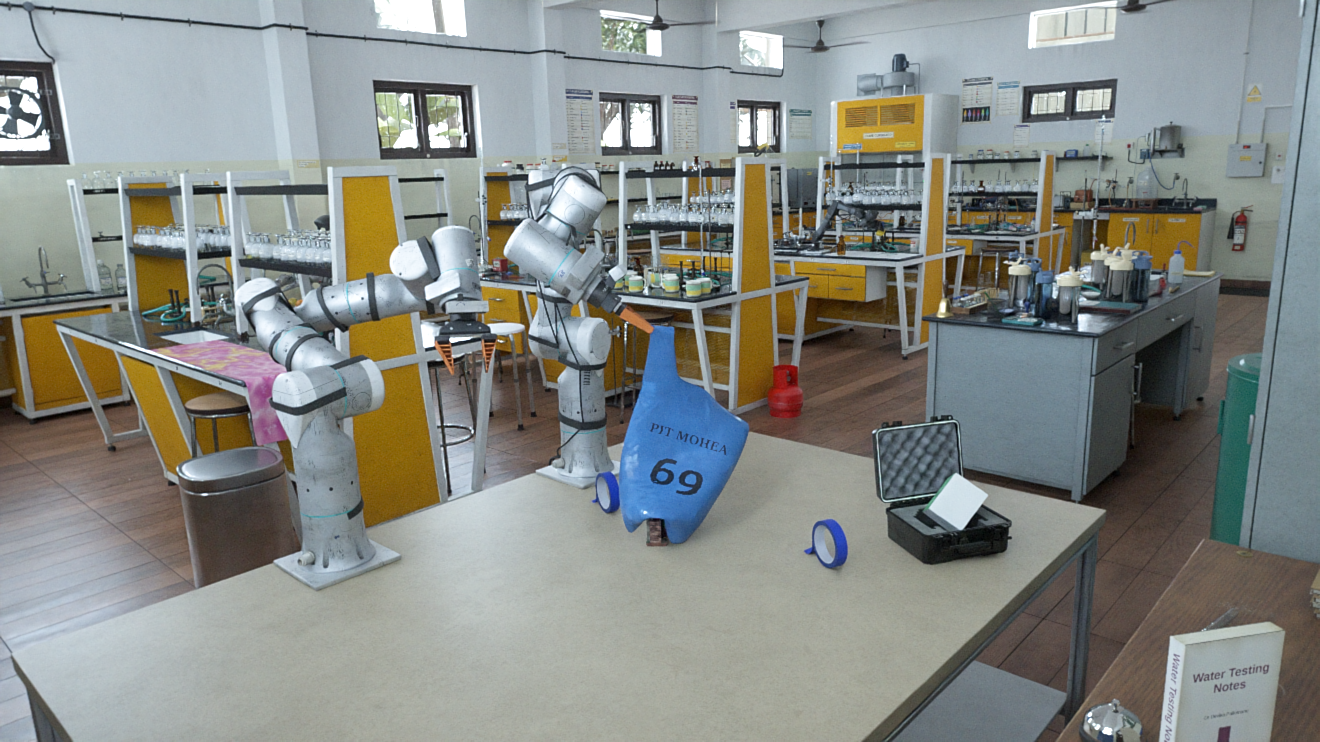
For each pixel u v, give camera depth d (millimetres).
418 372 3855
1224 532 2735
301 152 7440
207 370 3526
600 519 2115
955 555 1811
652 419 1981
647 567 1853
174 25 6834
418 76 8423
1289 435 1721
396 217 3673
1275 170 9664
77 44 6387
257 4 7264
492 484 4484
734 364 5349
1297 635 1460
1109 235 10312
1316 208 1627
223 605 1745
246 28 7205
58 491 4580
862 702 1369
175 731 1350
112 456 5140
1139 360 5265
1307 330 1670
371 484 3754
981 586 1726
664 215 5643
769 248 5463
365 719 1365
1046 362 3911
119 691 1461
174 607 1744
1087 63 10765
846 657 1494
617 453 2599
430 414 3919
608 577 1814
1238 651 1064
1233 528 2695
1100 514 2052
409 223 8551
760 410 5676
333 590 1794
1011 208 11072
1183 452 4639
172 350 3959
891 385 6200
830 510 2126
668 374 1953
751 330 5441
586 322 2310
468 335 1989
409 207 8530
